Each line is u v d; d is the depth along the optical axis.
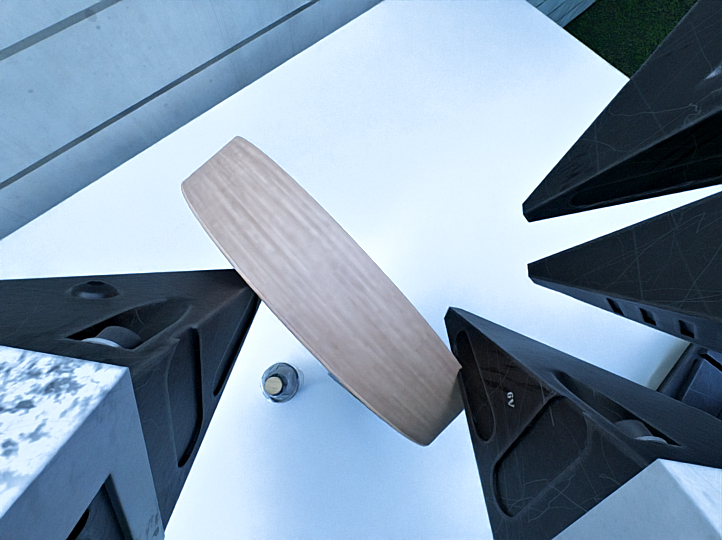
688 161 0.069
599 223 0.461
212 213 0.079
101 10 0.342
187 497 0.342
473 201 0.460
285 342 0.392
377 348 0.073
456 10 0.564
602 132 0.079
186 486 0.345
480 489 0.359
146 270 0.407
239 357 0.384
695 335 0.061
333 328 0.071
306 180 0.455
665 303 0.057
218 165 0.091
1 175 0.391
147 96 0.443
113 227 0.420
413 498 0.353
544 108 0.514
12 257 0.402
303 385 0.379
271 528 0.338
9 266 0.399
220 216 0.078
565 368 0.063
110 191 0.434
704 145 0.065
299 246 0.072
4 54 0.316
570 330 0.415
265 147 0.466
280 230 0.073
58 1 0.315
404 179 0.464
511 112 0.508
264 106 0.486
